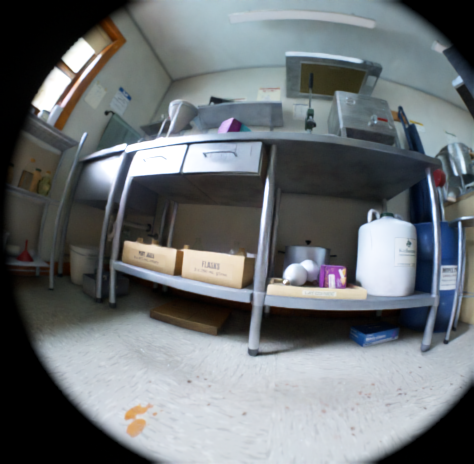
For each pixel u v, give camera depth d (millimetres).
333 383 388
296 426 234
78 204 923
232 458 146
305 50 1265
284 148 705
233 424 232
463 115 1175
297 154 738
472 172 766
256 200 967
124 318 603
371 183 888
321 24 946
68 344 279
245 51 1339
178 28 991
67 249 837
